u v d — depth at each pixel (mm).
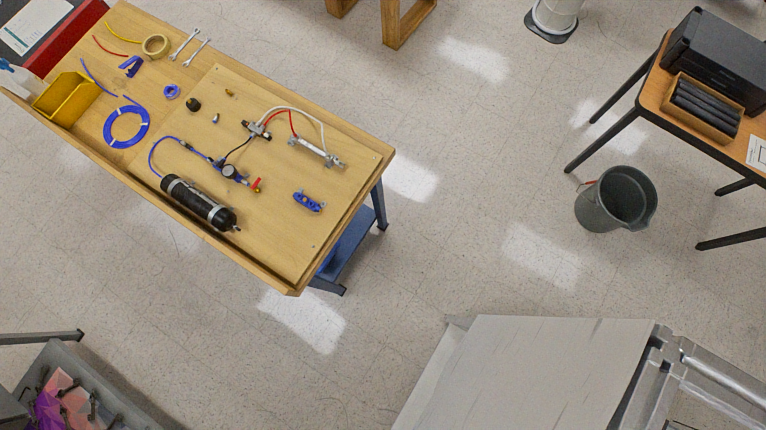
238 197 1039
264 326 1831
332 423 1716
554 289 1873
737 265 1898
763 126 1296
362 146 1078
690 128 1291
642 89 1334
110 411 1541
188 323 1834
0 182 2039
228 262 1914
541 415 414
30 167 2062
